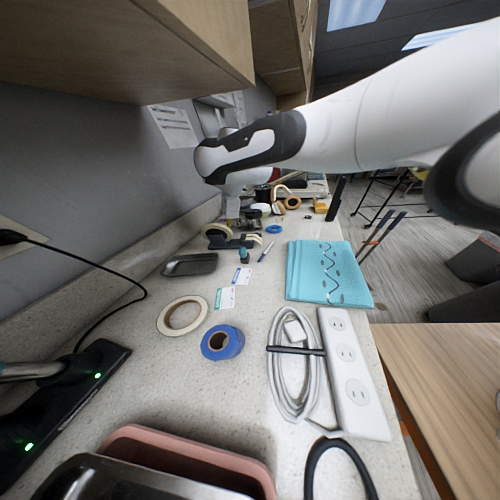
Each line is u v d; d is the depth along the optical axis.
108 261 0.360
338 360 0.235
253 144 0.197
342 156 0.173
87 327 0.335
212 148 0.248
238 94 0.851
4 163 0.229
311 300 0.339
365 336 0.283
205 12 0.165
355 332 0.290
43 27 0.133
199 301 0.353
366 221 2.220
